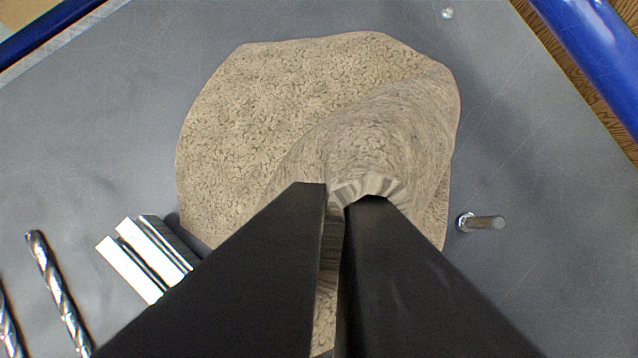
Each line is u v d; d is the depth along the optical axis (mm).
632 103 223
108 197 293
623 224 291
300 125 245
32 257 290
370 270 51
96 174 294
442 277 51
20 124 297
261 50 273
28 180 294
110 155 295
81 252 290
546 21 237
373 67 260
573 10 224
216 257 51
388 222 71
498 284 288
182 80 299
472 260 290
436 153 149
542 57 300
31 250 284
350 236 69
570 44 232
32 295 288
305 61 258
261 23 302
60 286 282
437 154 151
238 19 303
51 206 293
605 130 296
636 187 293
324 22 303
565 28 230
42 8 1075
